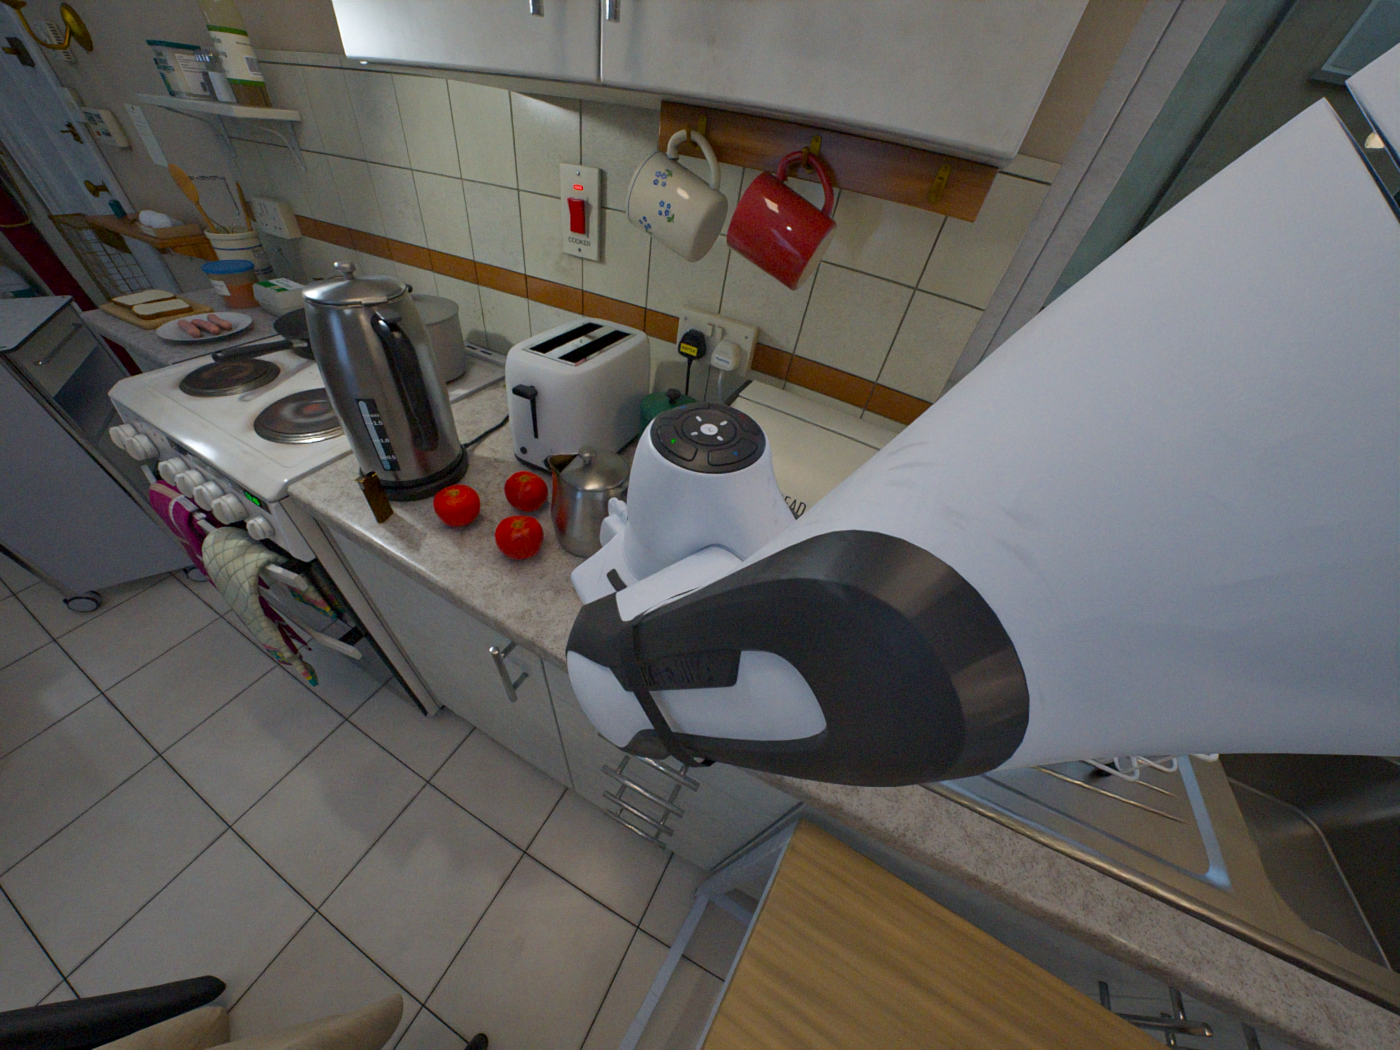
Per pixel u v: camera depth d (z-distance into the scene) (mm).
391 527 603
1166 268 58
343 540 707
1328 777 609
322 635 893
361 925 924
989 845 418
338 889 962
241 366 834
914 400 701
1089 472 61
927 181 383
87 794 986
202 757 1097
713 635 114
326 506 612
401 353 472
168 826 977
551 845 1110
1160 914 386
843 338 693
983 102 289
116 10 910
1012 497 68
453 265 941
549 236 801
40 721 1074
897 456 91
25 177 1691
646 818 765
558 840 1121
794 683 97
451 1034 827
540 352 672
